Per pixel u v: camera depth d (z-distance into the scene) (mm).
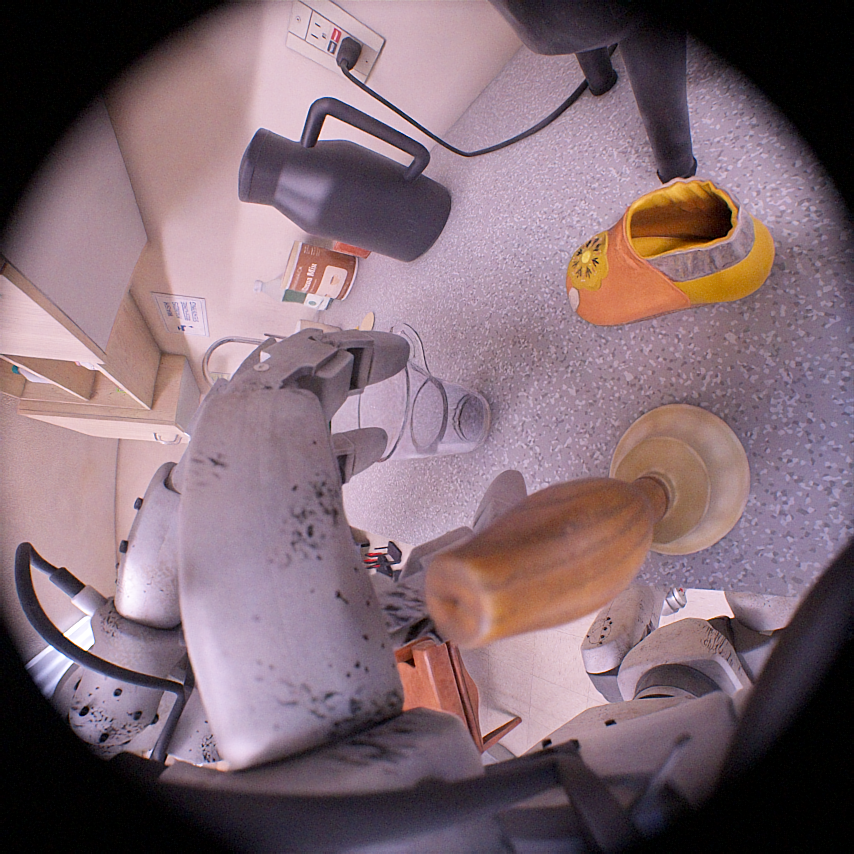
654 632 245
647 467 91
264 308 809
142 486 1783
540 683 997
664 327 129
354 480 477
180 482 103
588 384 173
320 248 534
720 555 95
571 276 154
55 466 920
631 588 394
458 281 290
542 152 192
